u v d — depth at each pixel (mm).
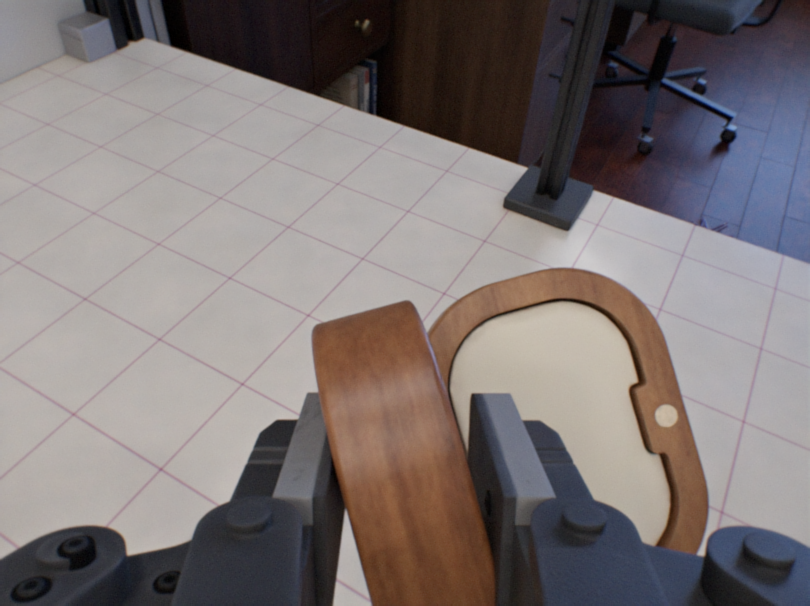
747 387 427
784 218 1898
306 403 109
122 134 608
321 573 84
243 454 376
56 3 684
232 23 1058
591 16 442
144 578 72
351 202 549
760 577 66
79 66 698
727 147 2163
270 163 585
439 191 565
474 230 530
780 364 442
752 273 507
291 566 67
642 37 2761
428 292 477
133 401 399
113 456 372
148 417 391
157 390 405
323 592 85
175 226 517
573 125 493
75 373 412
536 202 540
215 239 508
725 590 67
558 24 1580
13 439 377
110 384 407
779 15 3003
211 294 466
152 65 707
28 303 452
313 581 83
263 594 63
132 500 353
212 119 633
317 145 609
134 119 628
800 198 1973
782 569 66
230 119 635
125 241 502
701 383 427
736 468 383
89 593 64
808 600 63
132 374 413
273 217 531
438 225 532
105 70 694
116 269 480
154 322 445
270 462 98
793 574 66
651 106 2103
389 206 547
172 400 400
